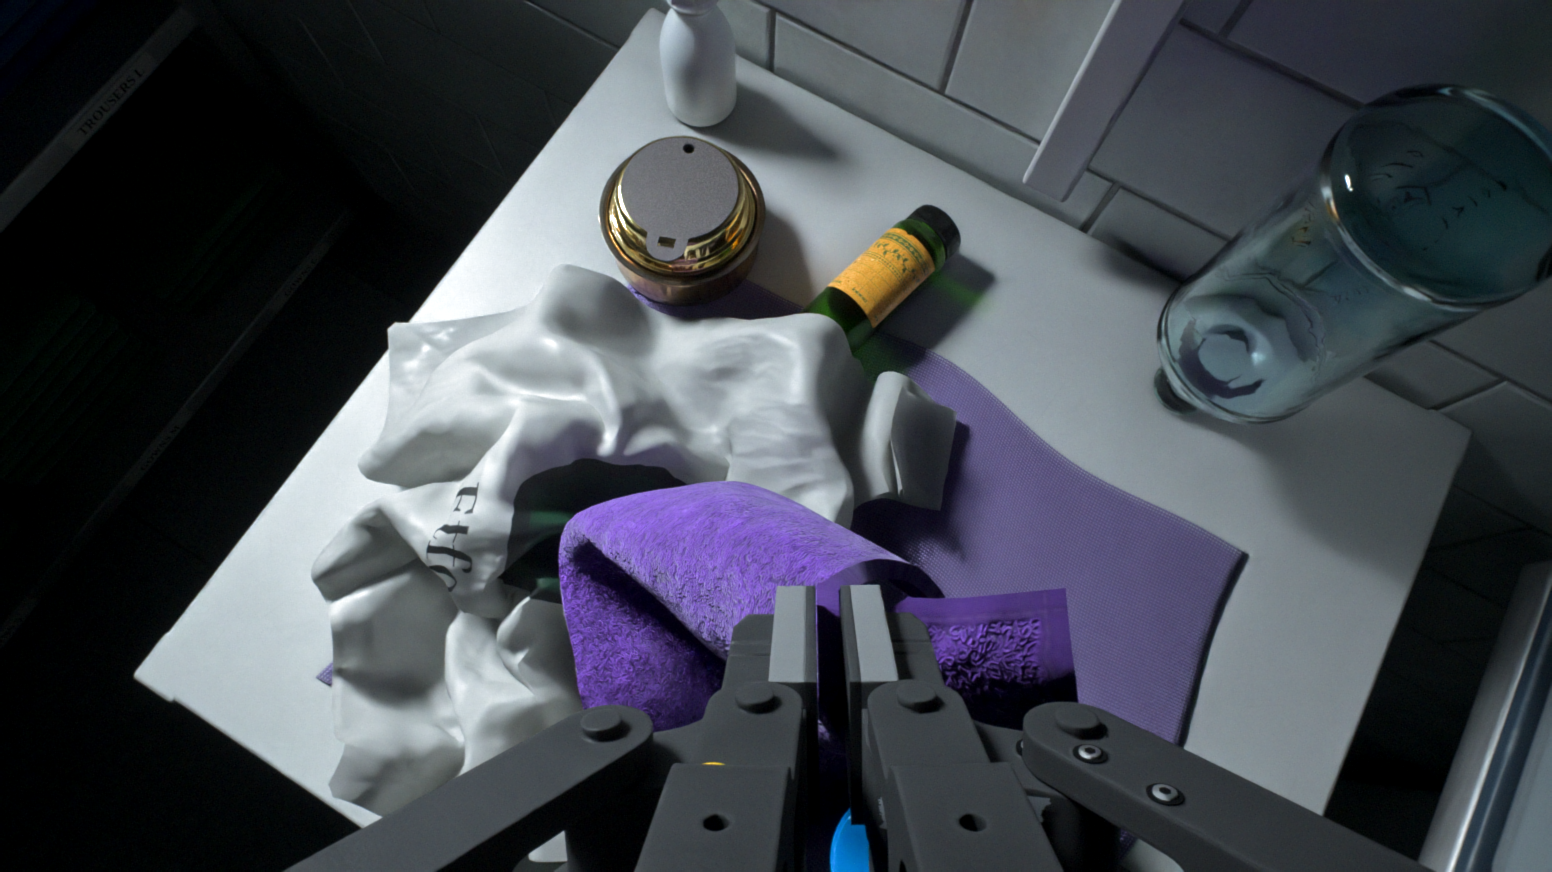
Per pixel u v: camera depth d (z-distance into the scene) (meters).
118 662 1.141
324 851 0.087
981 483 0.438
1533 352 0.392
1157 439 0.447
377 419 0.443
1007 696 0.166
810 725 0.121
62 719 1.121
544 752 0.103
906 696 0.110
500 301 0.462
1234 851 0.083
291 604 0.418
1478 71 0.302
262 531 0.427
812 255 0.472
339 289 1.287
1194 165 0.404
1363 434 0.449
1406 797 0.901
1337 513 0.438
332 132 1.067
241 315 1.113
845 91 0.491
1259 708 0.412
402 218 1.233
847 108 0.503
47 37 0.789
